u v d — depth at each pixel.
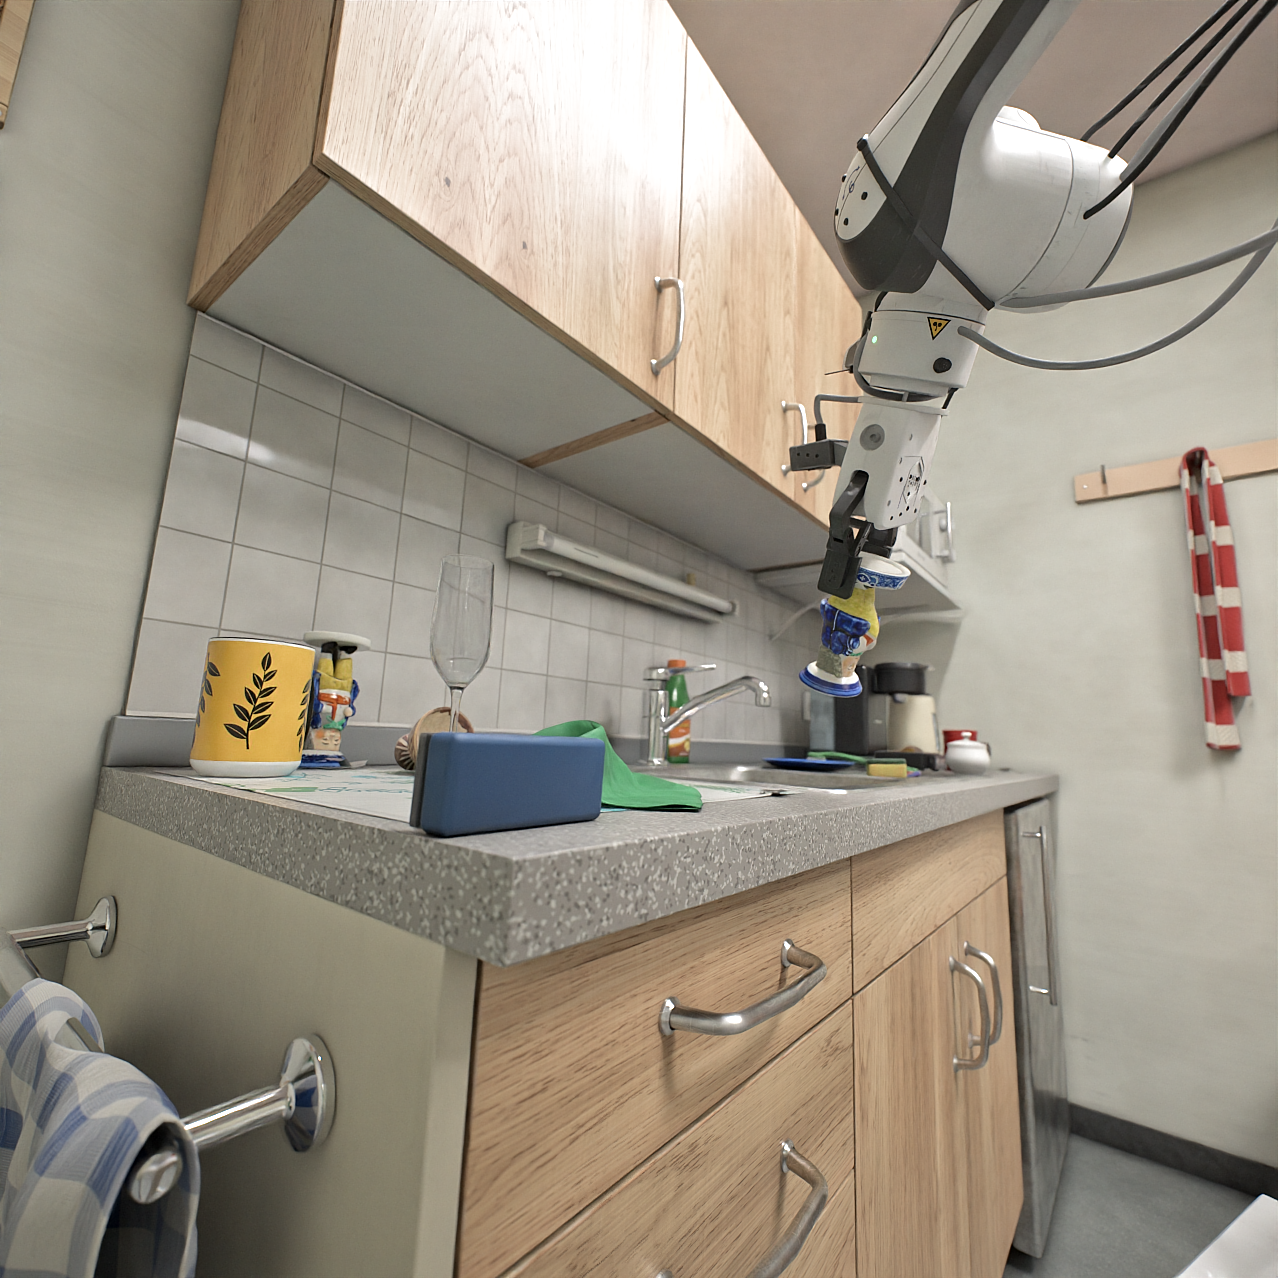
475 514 0.998
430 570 0.926
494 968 0.283
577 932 0.270
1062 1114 1.490
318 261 0.636
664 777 0.813
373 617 0.852
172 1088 0.405
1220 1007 1.508
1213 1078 1.497
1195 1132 1.501
